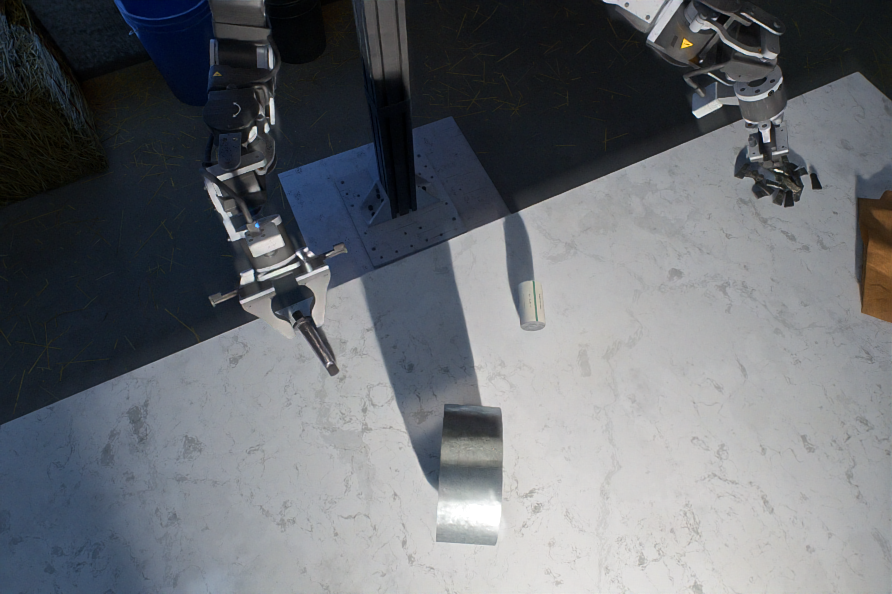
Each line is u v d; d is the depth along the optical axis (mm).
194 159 1894
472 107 2020
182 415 686
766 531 639
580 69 2114
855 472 669
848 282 785
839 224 828
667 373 721
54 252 1724
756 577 617
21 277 1684
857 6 2303
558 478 661
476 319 750
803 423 695
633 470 666
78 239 1747
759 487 660
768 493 657
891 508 652
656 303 765
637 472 665
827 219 832
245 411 690
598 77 2097
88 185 1839
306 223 1226
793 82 2102
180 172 1868
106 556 616
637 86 2080
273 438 676
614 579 614
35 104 1569
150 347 1592
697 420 694
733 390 712
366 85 942
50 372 1555
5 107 1543
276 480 654
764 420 696
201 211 1801
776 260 799
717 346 739
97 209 1797
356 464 664
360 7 782
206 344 728
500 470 527
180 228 1771
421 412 693
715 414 698
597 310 759
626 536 634
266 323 743
